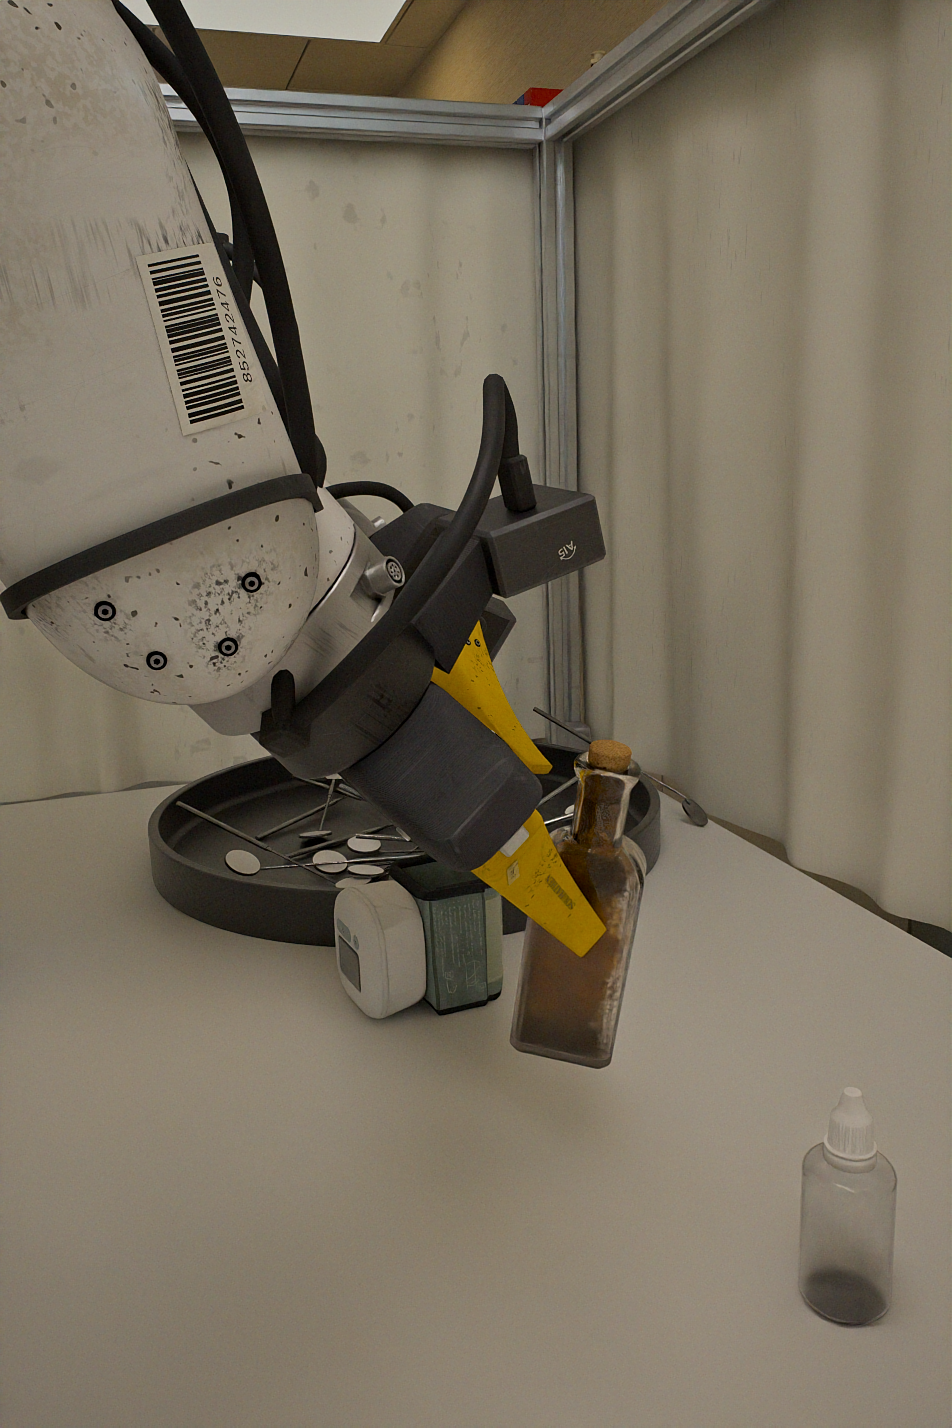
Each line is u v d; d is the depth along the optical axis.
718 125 0.828
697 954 0.678
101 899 0.800
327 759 0.347
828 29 0.701
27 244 0.215
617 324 1.022
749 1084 0.537
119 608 0.251
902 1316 0.391
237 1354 0.385
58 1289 0.418
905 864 0.713
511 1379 0.370
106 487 0.238
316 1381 0.372
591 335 1.082
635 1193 0.461
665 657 1.028
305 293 1.037
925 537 0.668
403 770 0.337
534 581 0.367
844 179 0.706
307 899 0.703
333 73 4.806
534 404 1.134
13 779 1.044
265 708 0.325
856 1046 0.568
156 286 0.227
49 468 0.234
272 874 0.820
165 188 0.227
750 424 0.835
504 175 1.076
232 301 0.244
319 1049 0.584
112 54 0.222
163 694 0.270
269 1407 0.362
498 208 1.080
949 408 0.642
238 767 0.998
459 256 1.084
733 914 0.735
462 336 1.101
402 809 0.333
